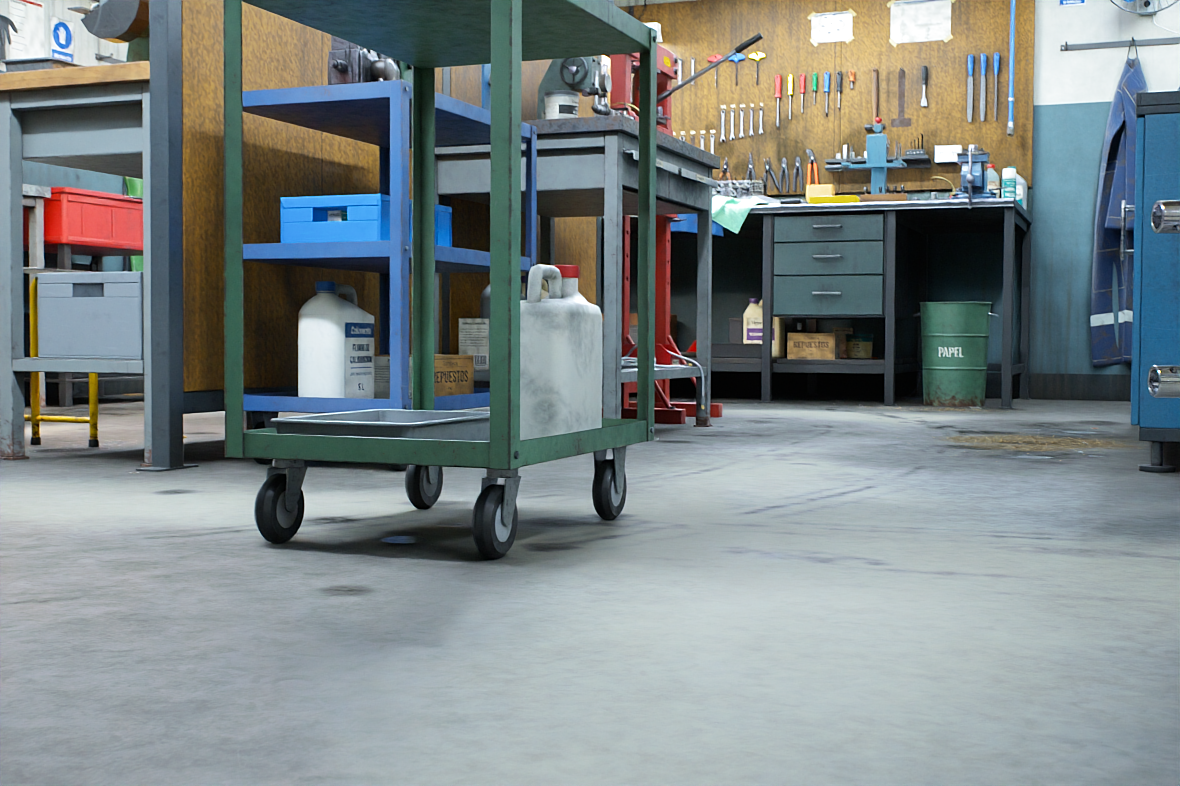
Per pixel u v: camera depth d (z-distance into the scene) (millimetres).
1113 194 6640
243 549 1933
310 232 3138
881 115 7112
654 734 1044
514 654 1304
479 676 1219
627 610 1517
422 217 2457
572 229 5170
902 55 7064
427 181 2452
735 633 1402
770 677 1221
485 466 1806
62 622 1437
